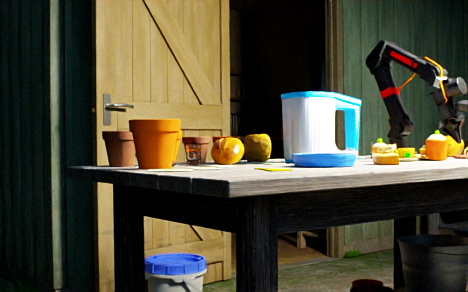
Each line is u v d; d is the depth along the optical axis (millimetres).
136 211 1868
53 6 3351
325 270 4229
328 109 2018
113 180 1686
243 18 8114
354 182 1503
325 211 1564
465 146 4546
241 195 1305
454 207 1882
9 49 3930
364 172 1526
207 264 3842
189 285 3088
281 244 5269
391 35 4988
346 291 3646
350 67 4714
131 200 1891
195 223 1624
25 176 3734
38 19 3489
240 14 8086
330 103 2023
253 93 8218
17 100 3778
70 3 3411
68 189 3415
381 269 4231
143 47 3462
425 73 2301
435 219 4774
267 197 1435
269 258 1440
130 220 1915
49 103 3359
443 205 1849
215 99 3862
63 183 3394
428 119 5246
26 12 3639
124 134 1855
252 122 8211
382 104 4906
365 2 4809
